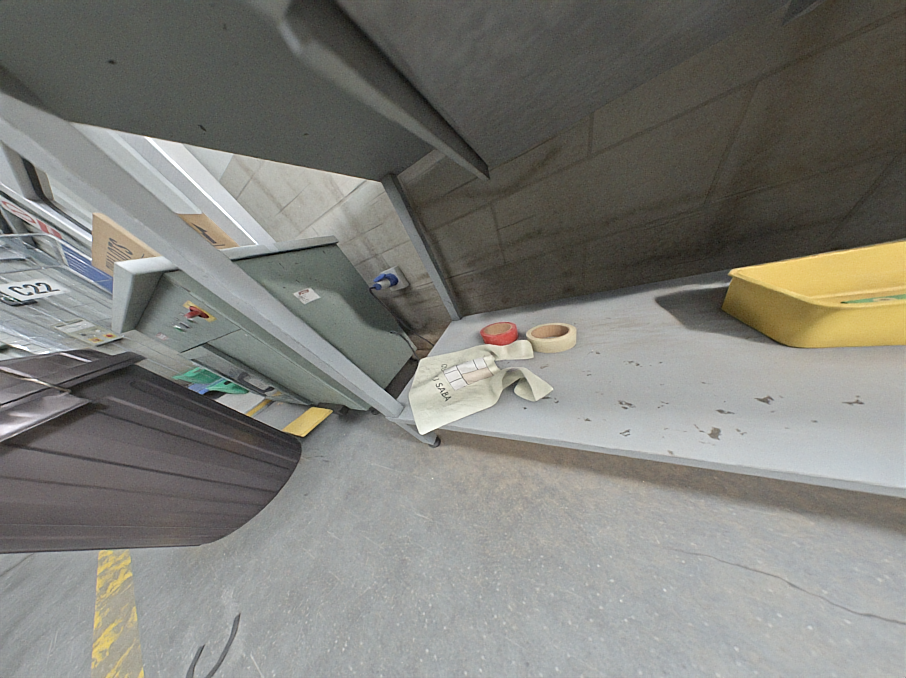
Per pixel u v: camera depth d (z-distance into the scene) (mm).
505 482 451
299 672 320
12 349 1075
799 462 193
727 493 327
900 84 305
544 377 403
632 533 325
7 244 1807
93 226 477
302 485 645
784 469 193
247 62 189
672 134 395
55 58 145
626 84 293
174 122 215
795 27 295
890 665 197
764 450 208
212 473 527
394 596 357
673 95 363
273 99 231
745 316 342
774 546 273
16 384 348
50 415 343
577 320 541
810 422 214
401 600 350
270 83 214
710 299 432
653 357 354
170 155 389
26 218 1364
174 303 471
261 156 306
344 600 375
